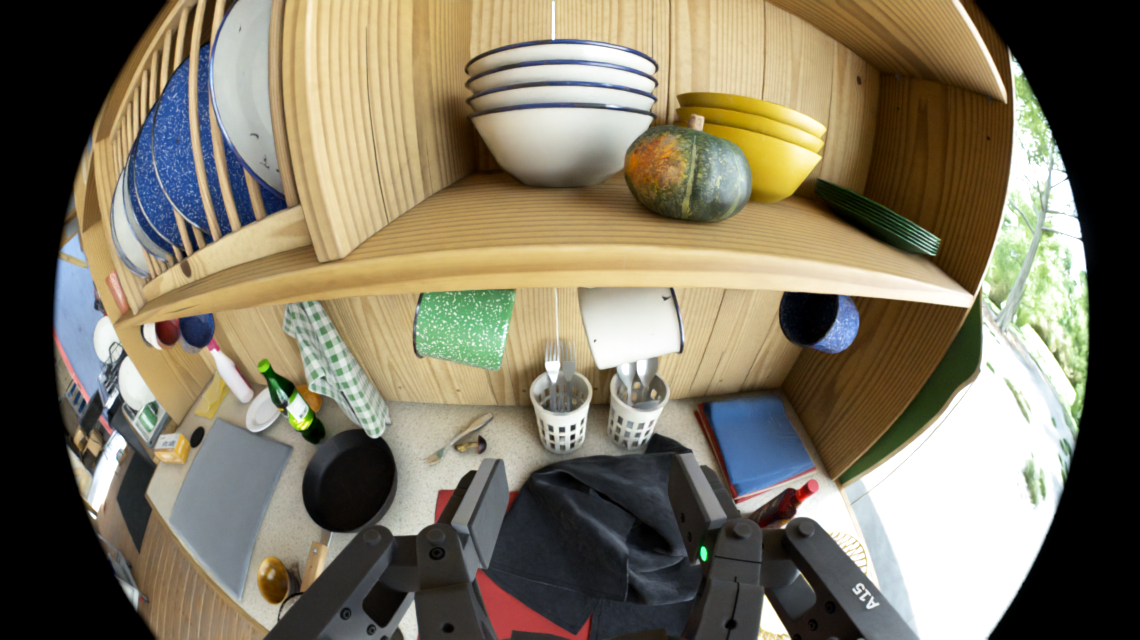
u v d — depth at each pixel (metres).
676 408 0.591
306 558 0.272
